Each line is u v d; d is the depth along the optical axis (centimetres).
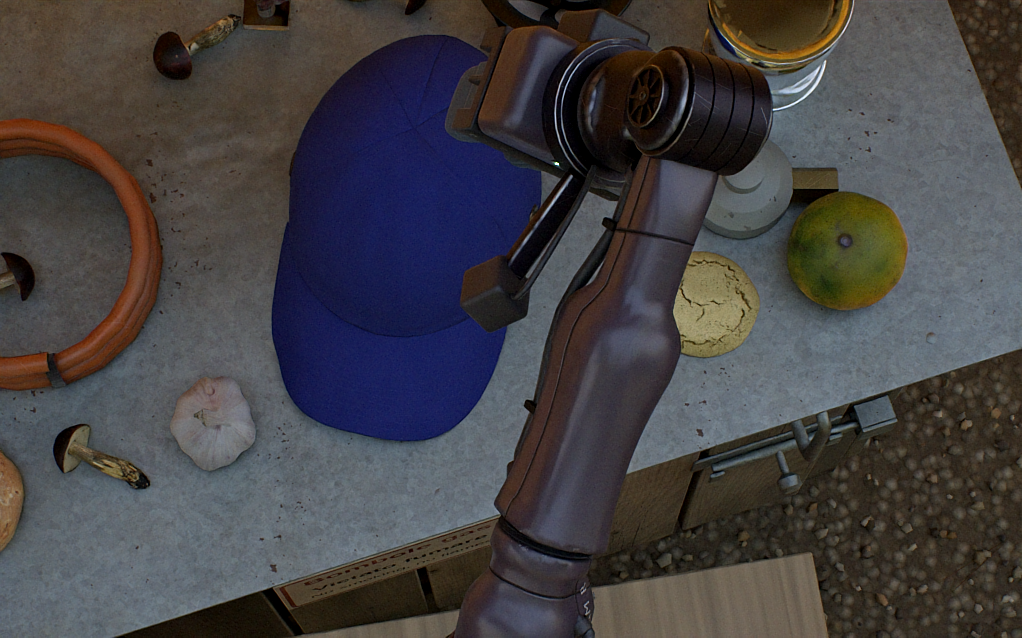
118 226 174.1
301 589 200.1
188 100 176.2
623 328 109.5
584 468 111.2
